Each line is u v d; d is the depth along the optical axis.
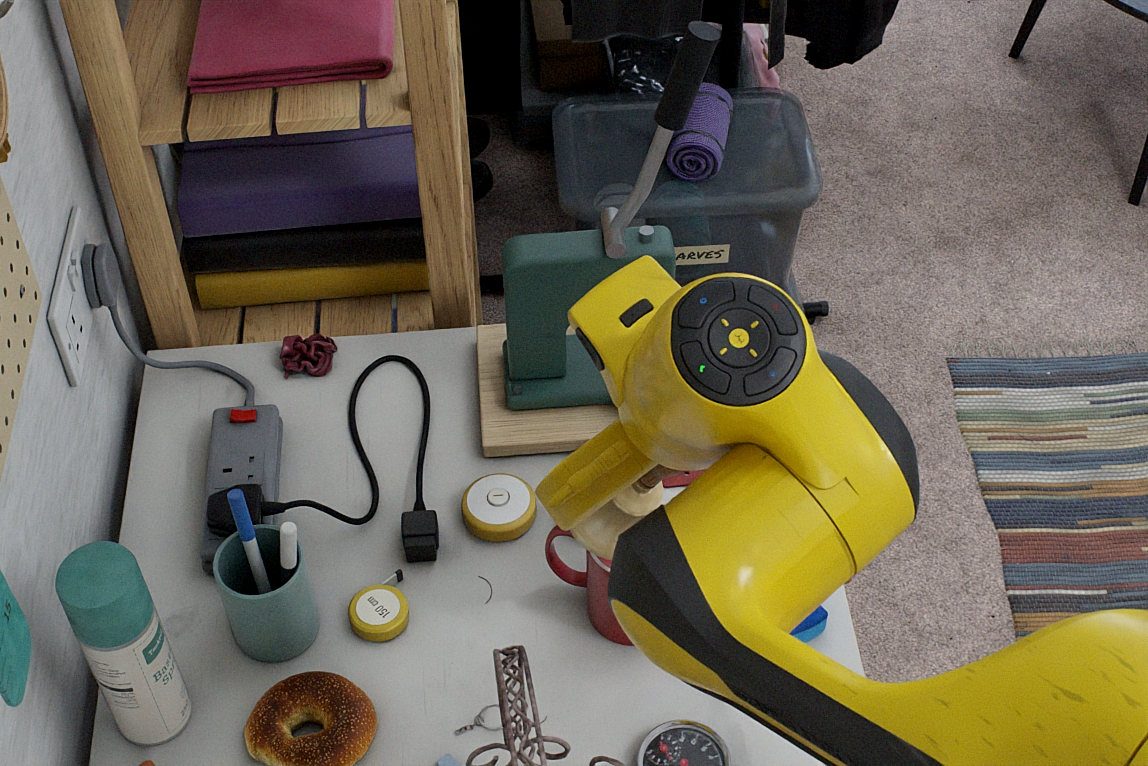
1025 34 3.087
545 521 1.371
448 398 1.477
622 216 1.317
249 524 1.229
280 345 1.532
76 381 1.302
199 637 1.290
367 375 1.497
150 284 1.504
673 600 0.760
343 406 1.473
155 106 1.400
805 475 0.776
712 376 0.753
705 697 1.241
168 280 1.503
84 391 1.351
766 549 0.770
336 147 1.594
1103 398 2.464
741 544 0.770
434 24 1.316
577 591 1.317
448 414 1.463
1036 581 2.215
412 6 1.300
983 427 2.427
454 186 1.448
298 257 1.593
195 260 1.587
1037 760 0.625
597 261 1.333
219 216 1.548
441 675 1.261
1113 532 2.273
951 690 0.663
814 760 1.197
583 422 1.423
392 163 1.573
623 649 1.275
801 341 0.759
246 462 1.381
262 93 1.409
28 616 1.141
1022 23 3.074
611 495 0.951
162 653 1.160
